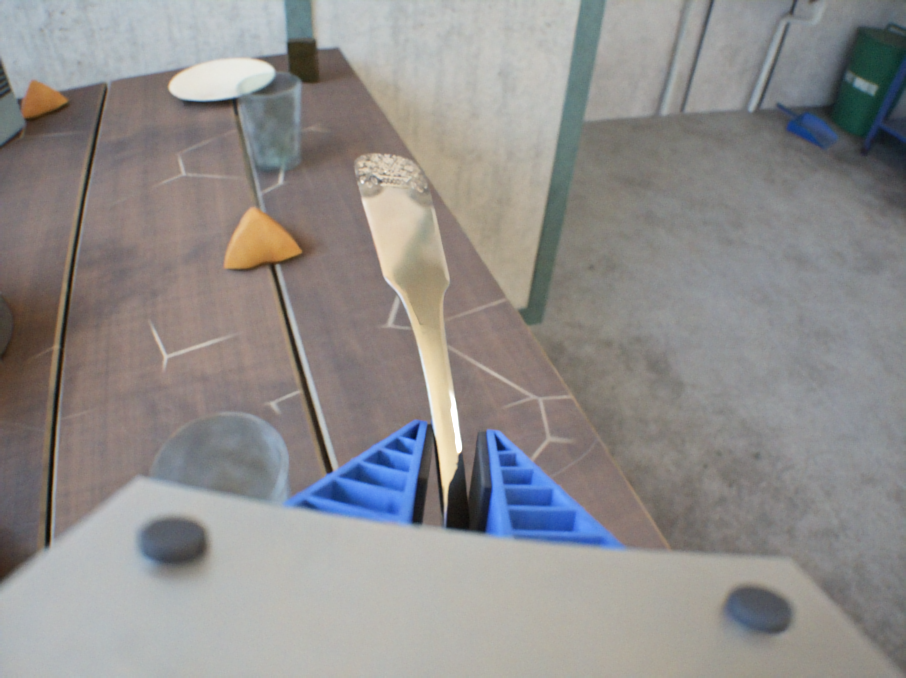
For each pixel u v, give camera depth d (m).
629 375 1.408
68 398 0.365
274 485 0.335
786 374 1.438
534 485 0.110
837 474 1.223
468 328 0.436
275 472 0.341
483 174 1.143
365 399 0.384
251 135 0.631
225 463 0.342
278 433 0.361
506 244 1.292
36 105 0.651
